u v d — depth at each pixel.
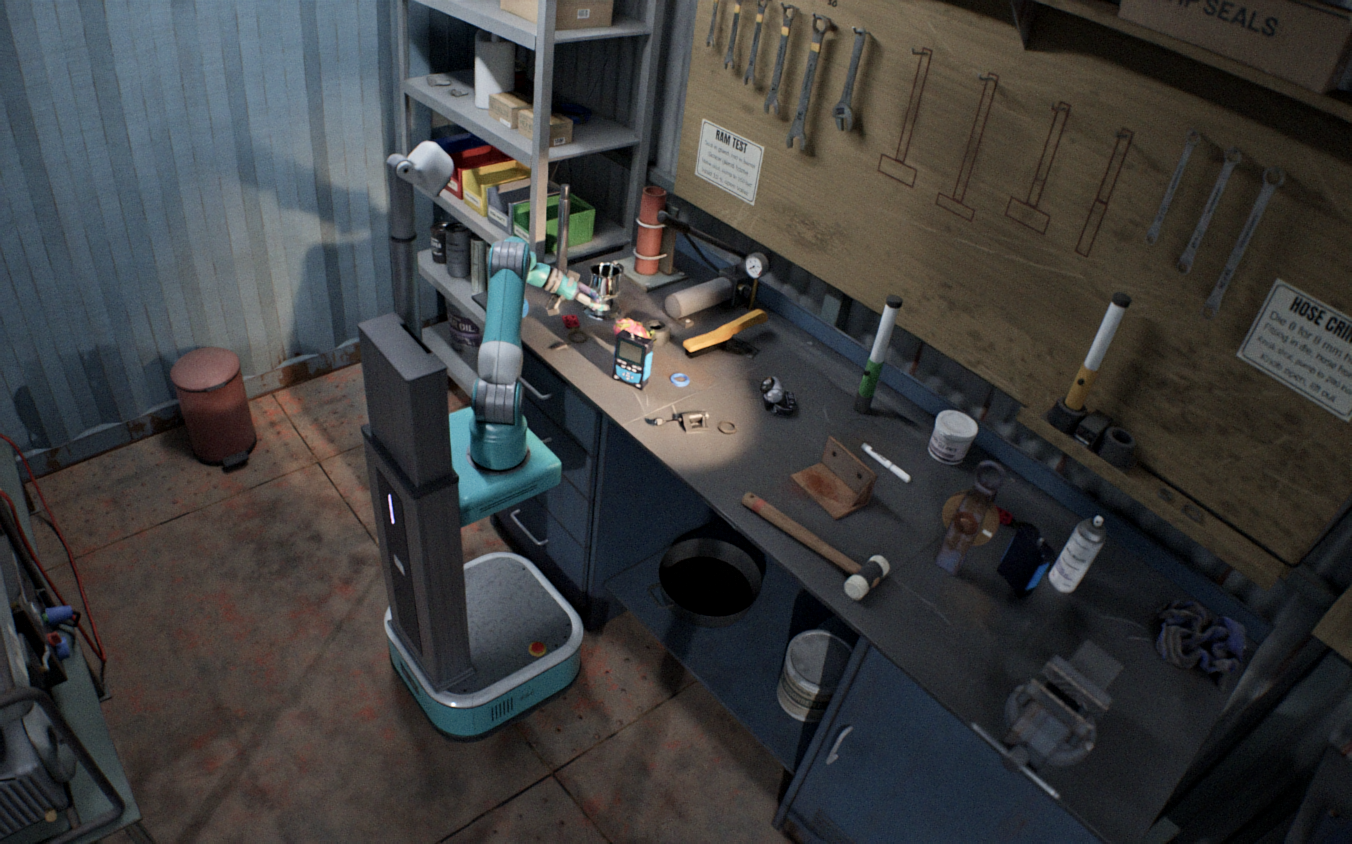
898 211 1.941
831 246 2.139
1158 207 1.458
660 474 2.345
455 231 3.051
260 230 2.952
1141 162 1.453
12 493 2.334
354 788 2.089
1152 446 1.629
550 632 2.268
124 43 2.265
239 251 2.912
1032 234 1.692
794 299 2.437
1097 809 1.264
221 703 2.225
